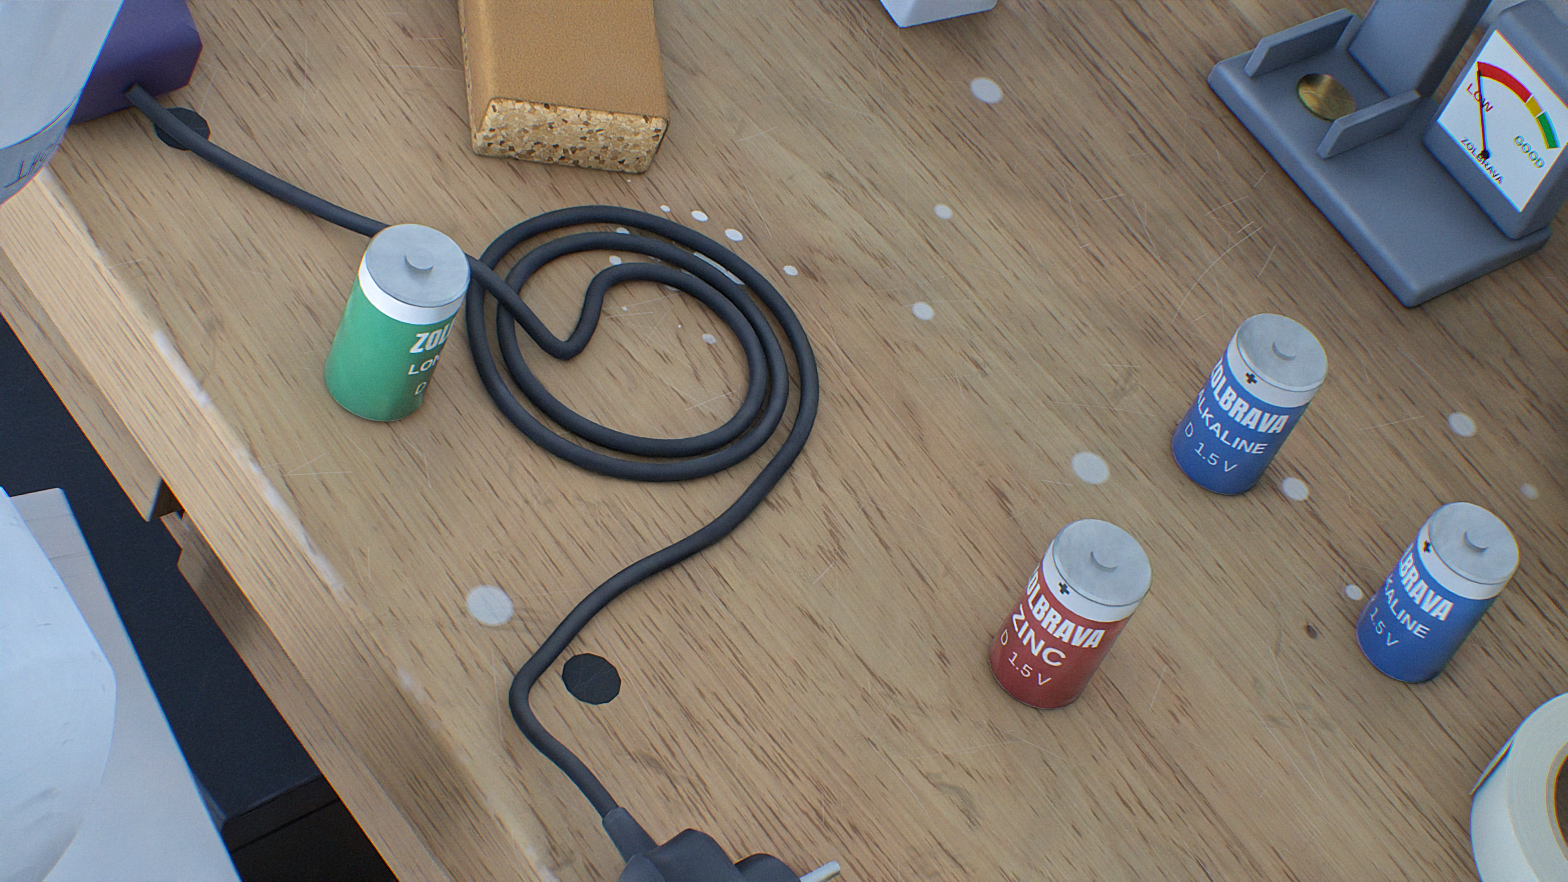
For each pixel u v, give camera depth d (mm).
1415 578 1258
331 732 1326
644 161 1314
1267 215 1409
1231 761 1243
